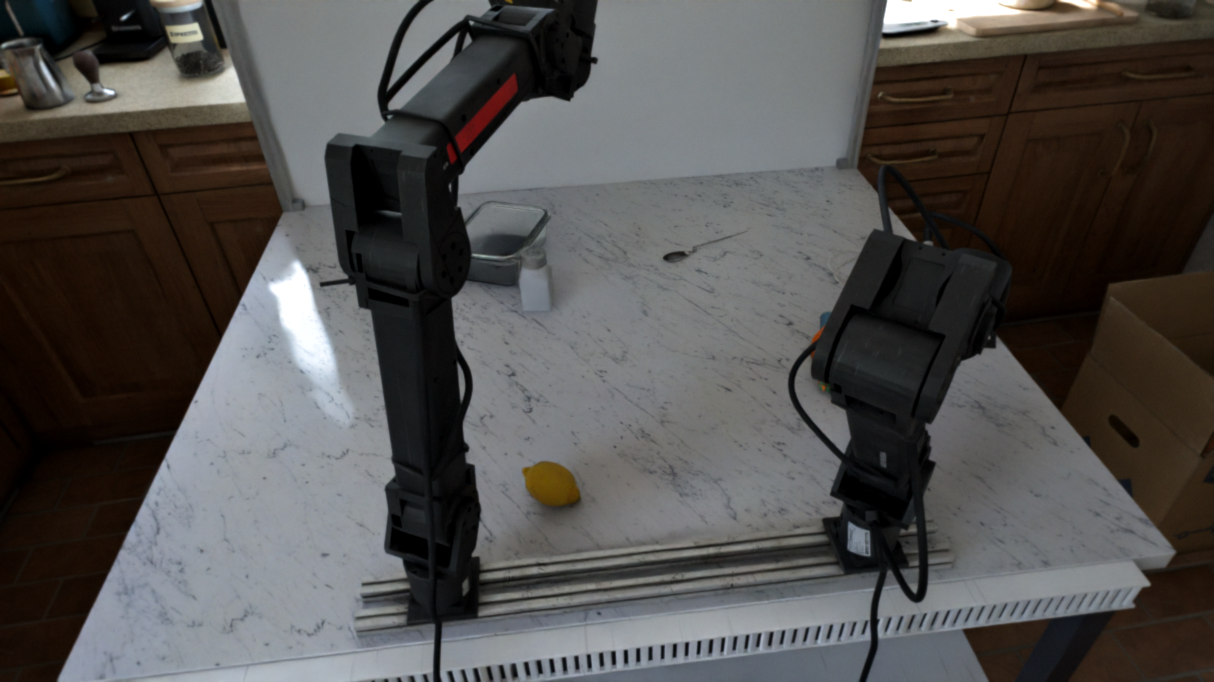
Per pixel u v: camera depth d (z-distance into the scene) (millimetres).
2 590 1657
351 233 589
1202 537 1615
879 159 1798
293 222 1443
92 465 1943
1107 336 1607
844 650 1252
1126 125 1853
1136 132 1870
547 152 1481
